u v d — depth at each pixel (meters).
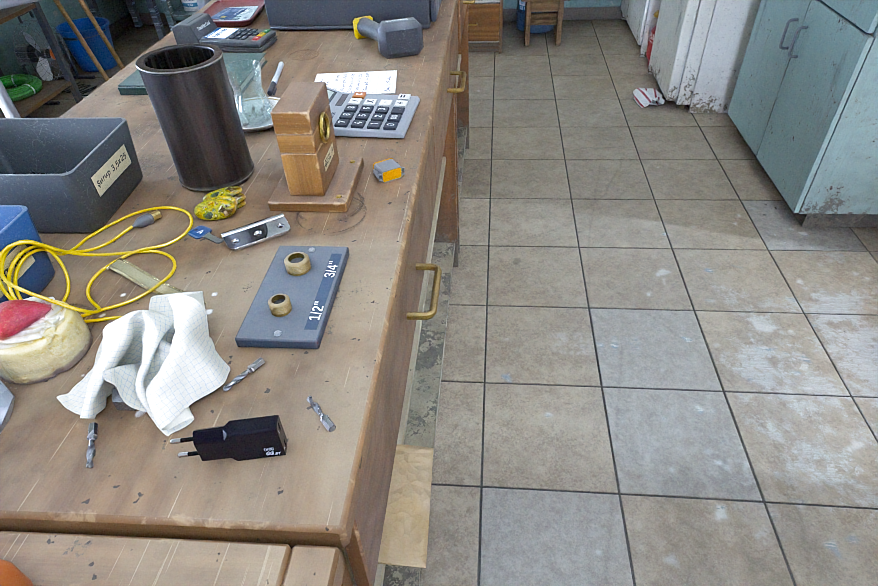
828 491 1.427
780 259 2.095
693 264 2.092
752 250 2.140
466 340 1.848
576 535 1.364
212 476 0.463
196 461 0.474
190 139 0.738
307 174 0.727
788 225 2.247
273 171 0.828
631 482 1.460
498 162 2.698
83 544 0.426
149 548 0.422
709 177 2.530
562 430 1.582
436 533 1.379
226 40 1.184
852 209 2.152
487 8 3.572
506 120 3.025
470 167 2.673
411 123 0.929
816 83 2.050
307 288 0.613
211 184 0.780
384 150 0.864
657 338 1.826
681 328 1.855
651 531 1.365
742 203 2.375
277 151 0.873
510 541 1.358
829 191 2.112
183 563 0.412
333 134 0.780
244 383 0.534
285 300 0.579
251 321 0.578
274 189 0.791
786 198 2.232
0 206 0.617
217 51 0.731
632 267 2.091
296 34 1.278
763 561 1.308
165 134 0.749
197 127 0.730
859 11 1.825
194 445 0.452
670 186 2.488
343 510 0.438
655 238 2.216
